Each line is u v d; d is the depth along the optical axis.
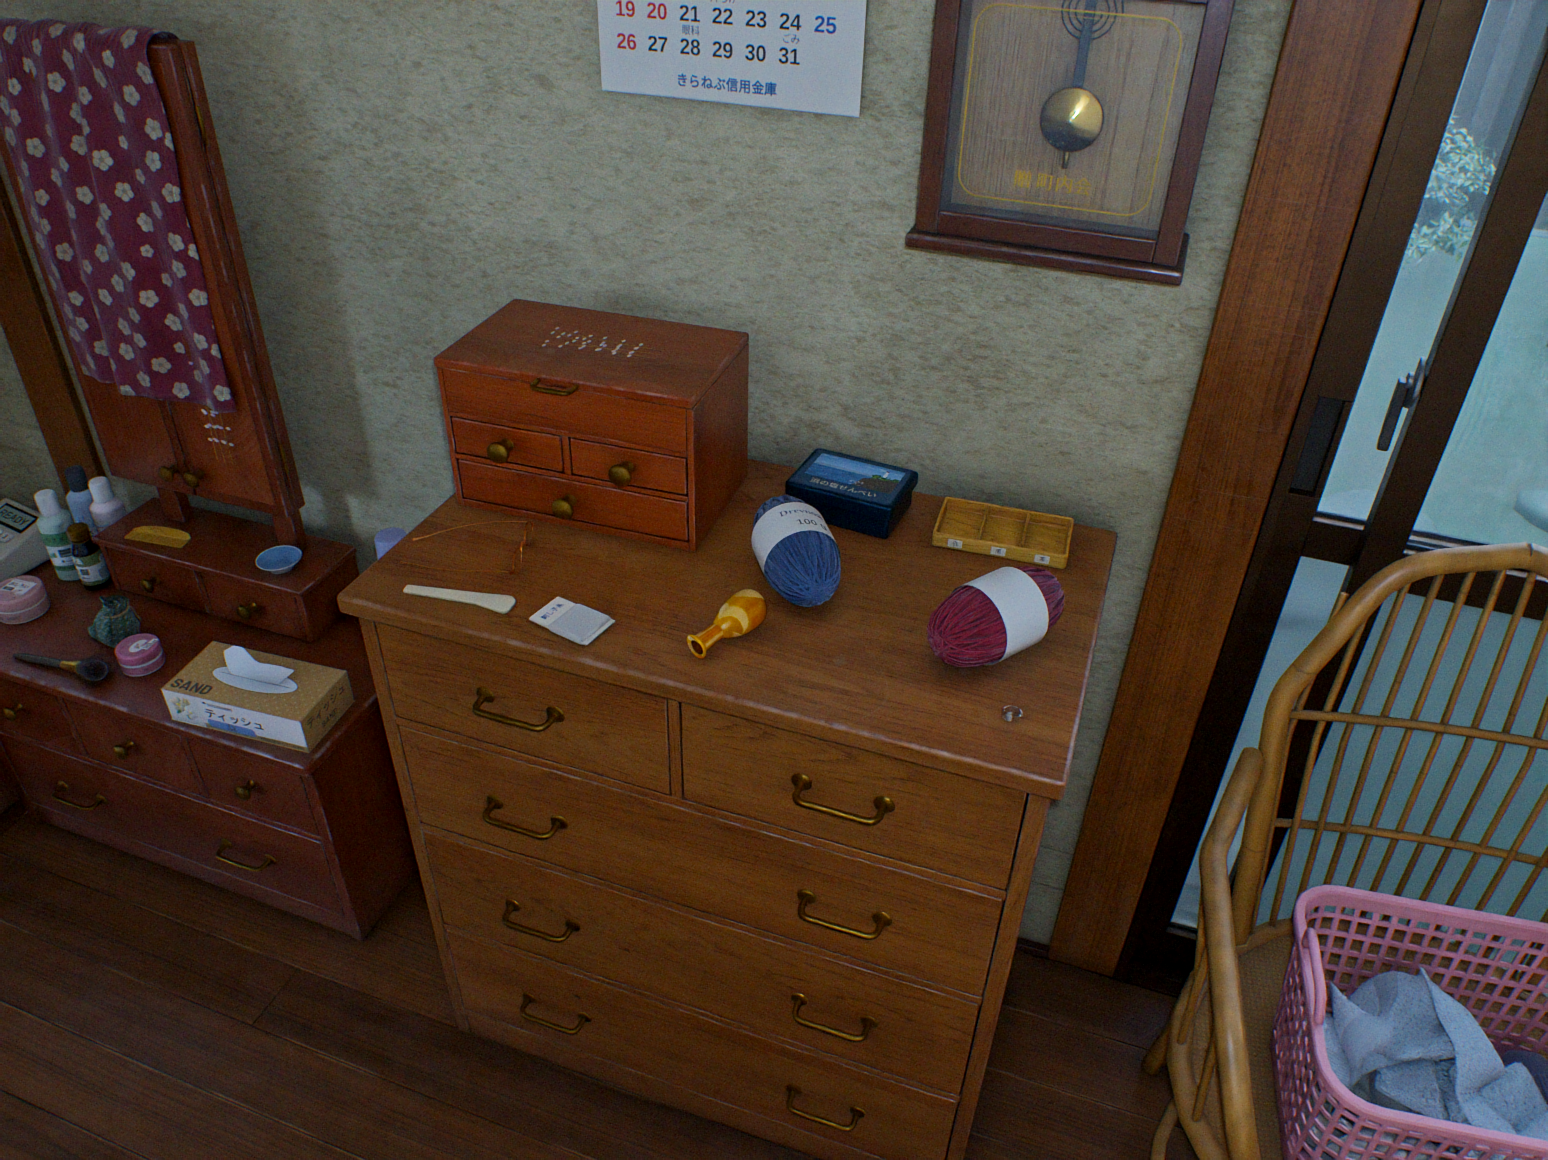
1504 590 1.329
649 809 1.330
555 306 1.462
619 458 1.332
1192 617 1.482
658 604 1.288
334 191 1.598
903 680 1.189
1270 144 1.151
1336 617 1.300
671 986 1.520
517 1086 1.729
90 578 1.991
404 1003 1.841
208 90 1.576
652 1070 1.662
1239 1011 1.137
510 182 1.494
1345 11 1.065
